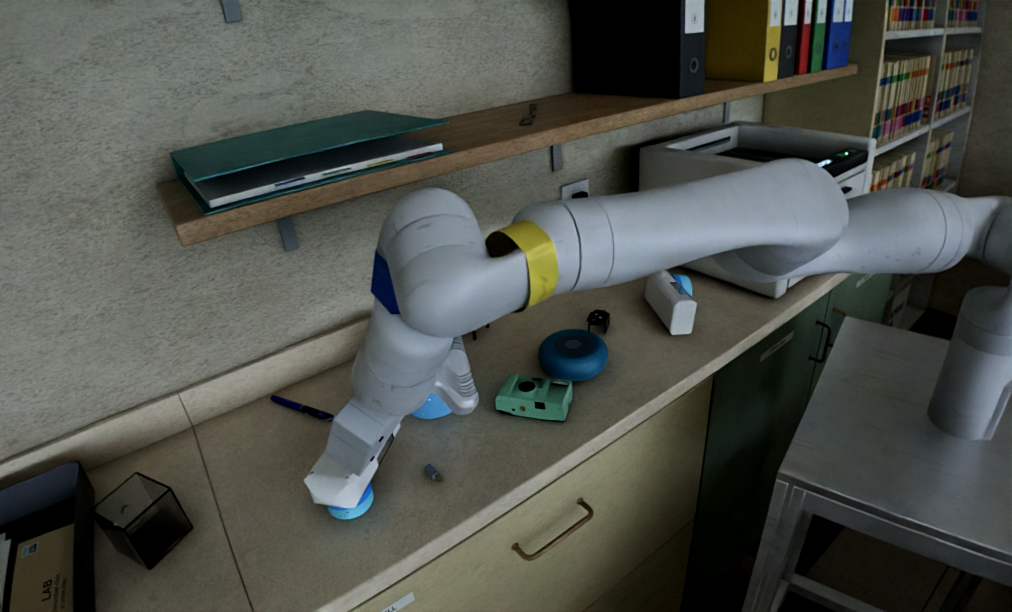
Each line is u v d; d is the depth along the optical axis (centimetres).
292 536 66.8
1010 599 122.8
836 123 144.0
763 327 99.4
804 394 128.8
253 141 72.3
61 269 71.4
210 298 85.6
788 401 123.4
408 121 72.5
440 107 98.7
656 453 92.5
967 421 67.5
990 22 180.4
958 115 188.3
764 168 43.1
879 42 127.1
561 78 112.7
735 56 109.6
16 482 73.6
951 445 68.0
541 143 78.6
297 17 79.5
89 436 78.7
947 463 65.4
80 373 77.0
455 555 69.5
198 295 84.3
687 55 91.5
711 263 116.0
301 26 80.3
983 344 62.9
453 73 98.0
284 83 81.7
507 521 73.6
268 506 71.6
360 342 102.8
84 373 77.3
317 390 95.1
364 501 68.8
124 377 81.1
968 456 65.8
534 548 79.9
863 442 71.2
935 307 238.0
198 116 76.1
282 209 60.0
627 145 131.0
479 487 71.6
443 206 36.0
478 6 96.4
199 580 61.4
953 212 50.2
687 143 126.2
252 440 84.3
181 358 85.7
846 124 141.8
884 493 63.1
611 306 111.7
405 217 35.7
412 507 69.6
